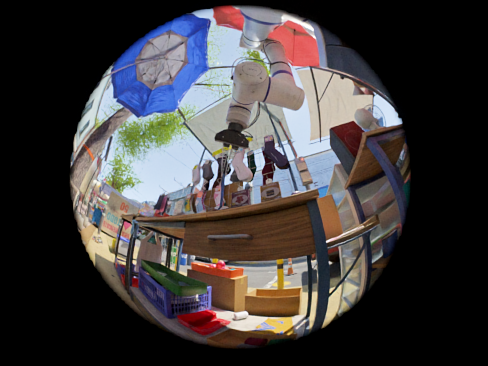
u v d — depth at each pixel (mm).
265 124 1486
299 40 730
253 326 240
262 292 615
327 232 353
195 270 765
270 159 943
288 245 212
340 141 332
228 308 467
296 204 254
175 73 1182
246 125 436
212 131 1584
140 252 554
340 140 331
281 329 172
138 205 3944
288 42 785
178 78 1202
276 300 419
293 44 806
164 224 437
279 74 311
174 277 523
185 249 319
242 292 606
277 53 338
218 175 1216
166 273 564
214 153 1478
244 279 701
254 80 249
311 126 1449
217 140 435
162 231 761
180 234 715
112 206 2634
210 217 330
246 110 405
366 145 188
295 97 303
